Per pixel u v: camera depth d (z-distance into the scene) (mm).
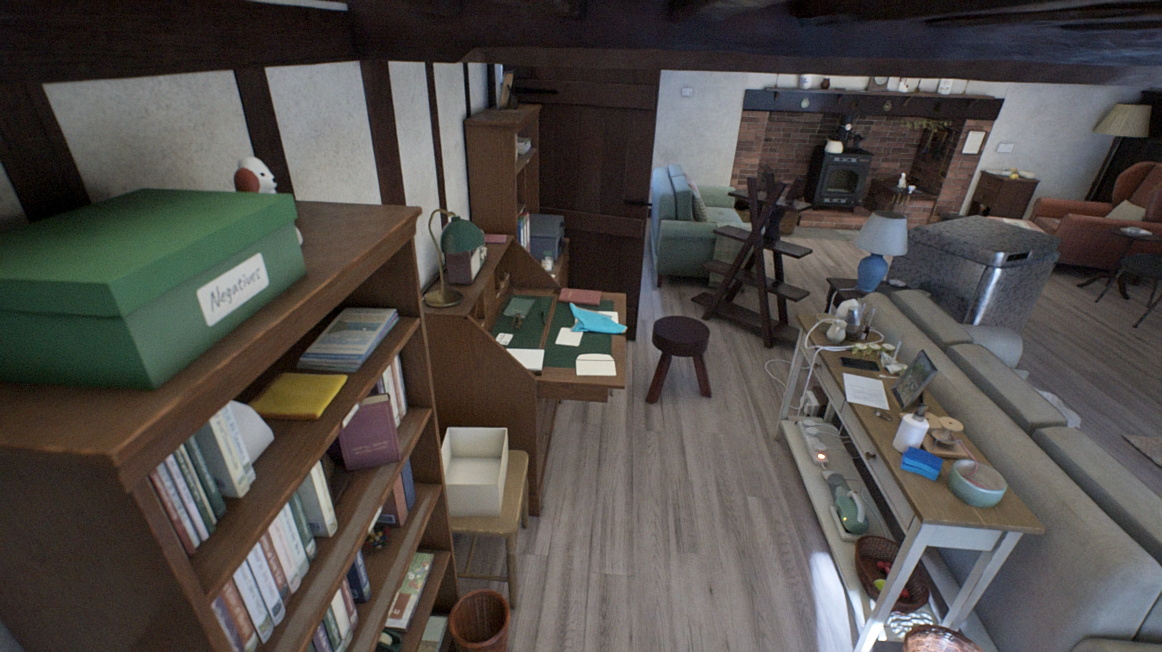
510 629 2003
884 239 3080
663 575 2224
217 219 698
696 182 6513
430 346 2083
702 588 2176
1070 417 2493
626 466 2791
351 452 1236
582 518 2478
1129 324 4446
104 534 587
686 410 3232
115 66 814
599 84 3188
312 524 1083
